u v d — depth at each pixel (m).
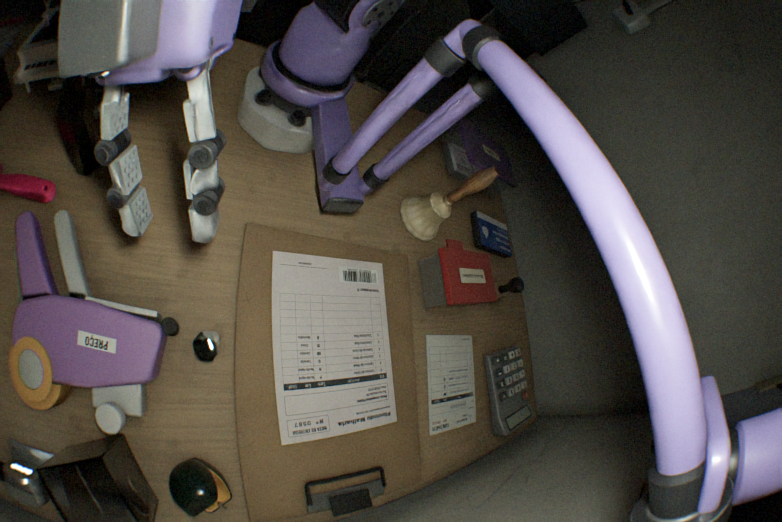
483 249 0.548
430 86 0.156
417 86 0.156
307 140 0.334
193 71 0.070
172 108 0.256
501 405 0.435
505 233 0.599
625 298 0.063
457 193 0.393
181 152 0.257
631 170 0.490
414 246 0.440
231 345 0.246
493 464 0.387
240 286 0.265
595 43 0.528
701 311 0.341
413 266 0.426
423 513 0.267
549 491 0.257
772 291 0.199
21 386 0.069
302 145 0.341
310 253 0.326
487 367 0.455
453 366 0.415
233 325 0.253
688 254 0.378
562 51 0.621
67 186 0.158
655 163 0.439
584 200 0.075
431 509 0.275
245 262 0.276
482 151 0.544
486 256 0.448
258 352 0.257
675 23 0.307
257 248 0.288
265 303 0.277
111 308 0.157
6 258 0.091
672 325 0.050
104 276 0.179
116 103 0.069
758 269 0.234
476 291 0.405
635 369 0.442
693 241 0.369
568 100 0.621
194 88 0.079
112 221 0.193
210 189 0.113
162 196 0.235
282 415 0.249
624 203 0.065
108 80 0.052
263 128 0.301
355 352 0.322
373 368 0.330
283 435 0.242
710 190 0.332
